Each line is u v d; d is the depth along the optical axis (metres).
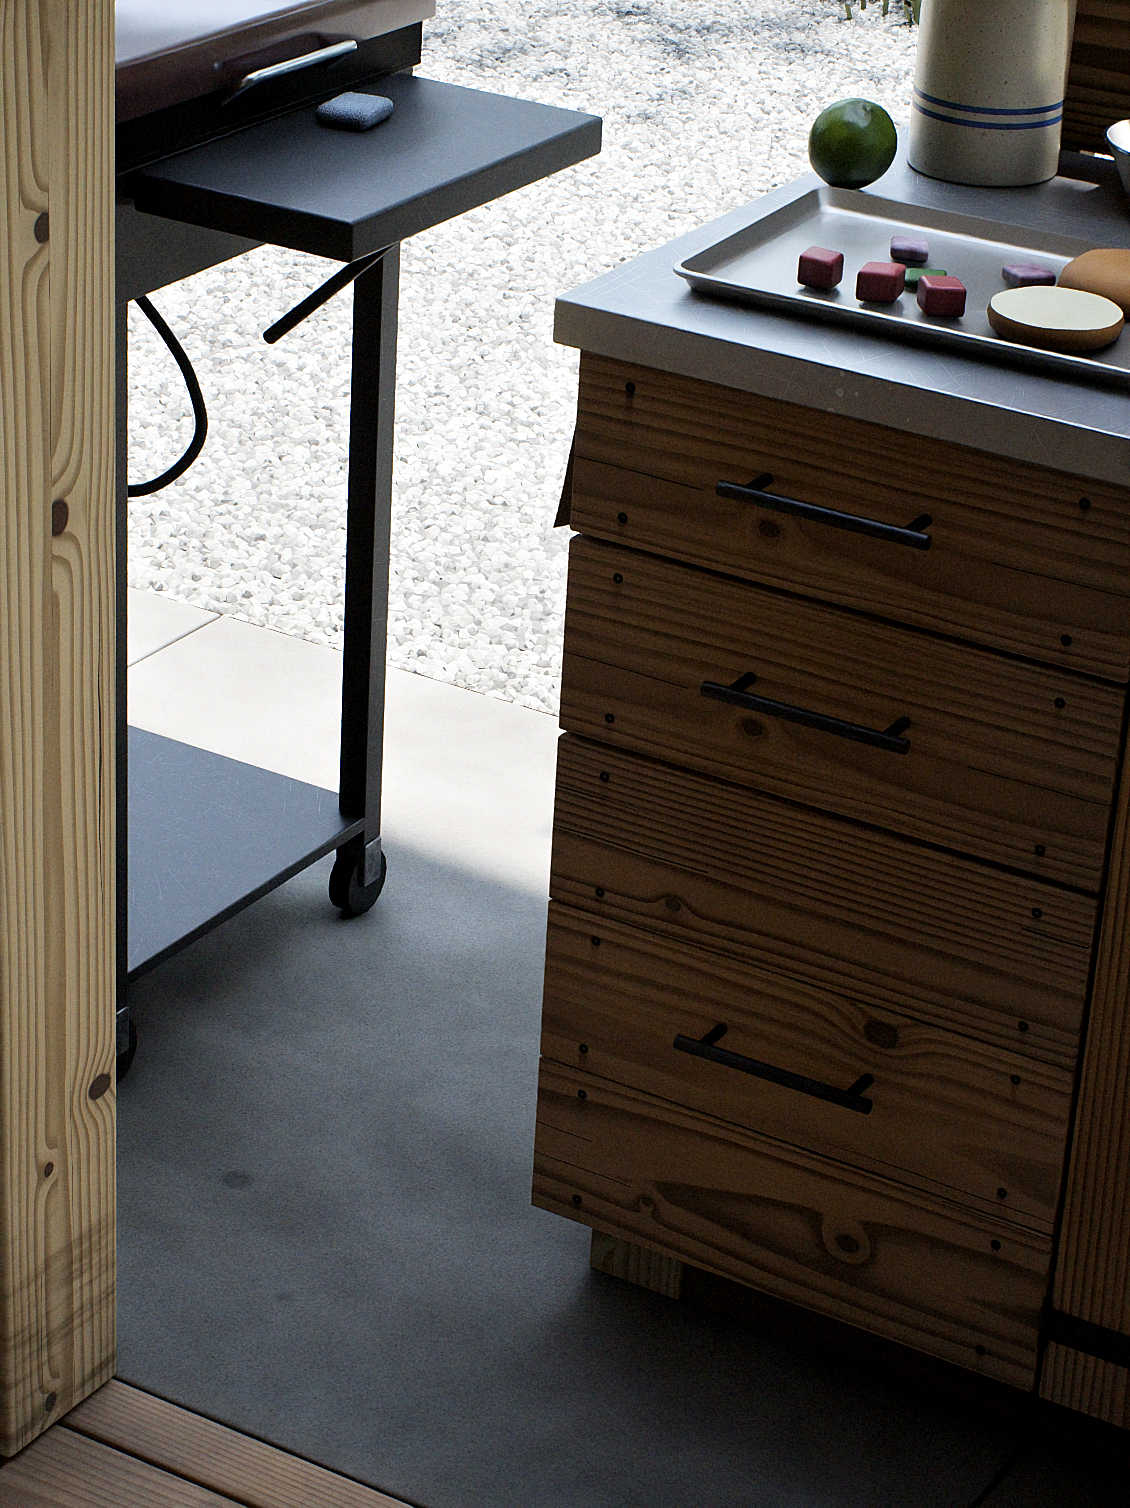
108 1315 2.905
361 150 3.058
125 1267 3.089
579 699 2.803
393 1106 3.347
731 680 2.723
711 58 6.724
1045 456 2.501
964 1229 2.792
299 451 4.824
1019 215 2.908
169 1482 2.829
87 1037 2.768
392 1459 2.870
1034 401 2.518
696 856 2.798
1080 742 2.586
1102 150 3.069
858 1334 3.005
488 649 4.288
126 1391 2.932
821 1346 3.030
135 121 2.957
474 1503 2.825
